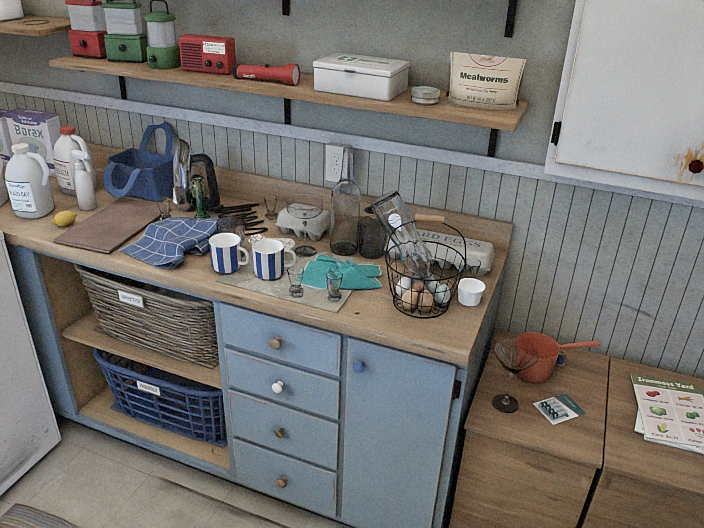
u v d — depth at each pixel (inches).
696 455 59.24
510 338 75.22
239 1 71.61
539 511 64.96
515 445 62.03
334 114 73.72
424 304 60.38
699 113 53.26
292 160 78.64
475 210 72.27
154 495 83.21
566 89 56.96
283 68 65.83
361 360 61.97
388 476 68.43
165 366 77.48
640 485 58.47
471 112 59.91
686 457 58.99
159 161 83.91
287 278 66.08
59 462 87.42
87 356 88.99
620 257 68.20
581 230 68.51
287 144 77.83
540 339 70.22
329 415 67.47
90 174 77.84
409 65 65.31
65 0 73.86
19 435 81.82
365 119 72.51
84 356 88.38
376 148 73.09
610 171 58.53
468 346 56.90
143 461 88.30
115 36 73.21
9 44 88.05
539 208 69.20
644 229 65.77
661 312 69.28
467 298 62.15
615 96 55.27
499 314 77.50
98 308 79.83
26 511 79.49
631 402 65.73
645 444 60.40
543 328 76.02
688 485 55.97
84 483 84.41
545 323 75.60
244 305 63.53
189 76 69.09
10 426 80.00
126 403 90.92
